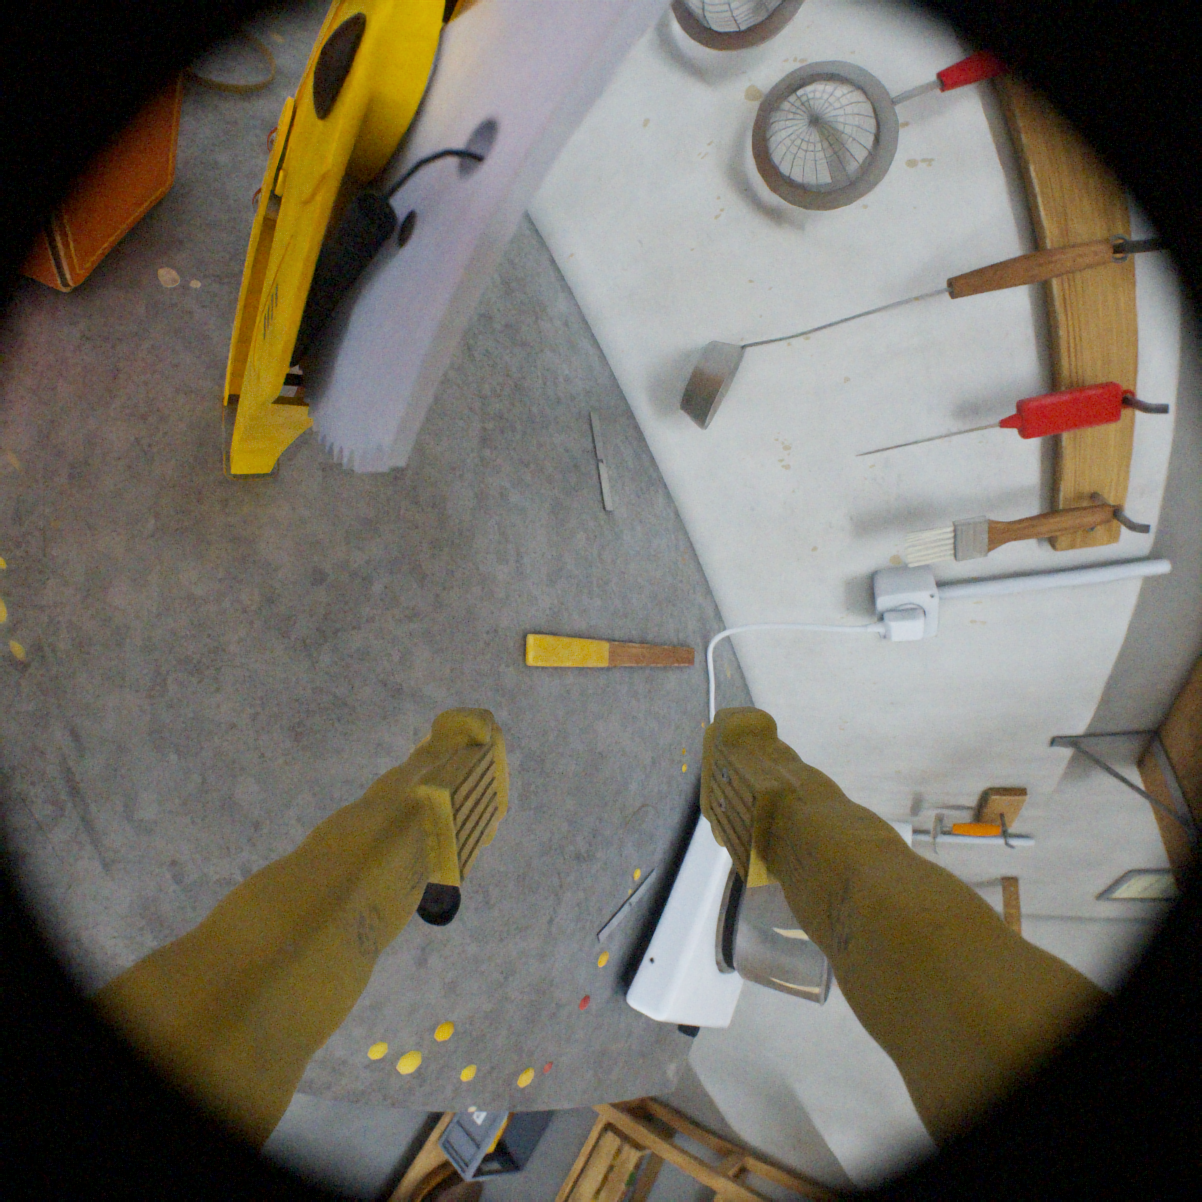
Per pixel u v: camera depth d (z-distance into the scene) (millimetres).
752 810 71
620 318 373
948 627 393
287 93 138
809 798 68
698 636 493
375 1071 131
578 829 291
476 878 215
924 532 295
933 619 352
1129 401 150
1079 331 168
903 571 378
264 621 152
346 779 170
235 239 134
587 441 360
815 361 313
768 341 278
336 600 180
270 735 146
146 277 104
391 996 155
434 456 234
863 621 453
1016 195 151
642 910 342
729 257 290
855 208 218
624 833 335
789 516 424
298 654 162
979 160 150
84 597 93
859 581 425
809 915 51
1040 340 199
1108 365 166
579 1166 493
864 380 301
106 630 99
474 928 206
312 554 173
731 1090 691
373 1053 134
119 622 103
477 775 86
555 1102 212
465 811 77
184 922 97
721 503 457
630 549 394
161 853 99
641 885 343
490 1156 621
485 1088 175
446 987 180
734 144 224
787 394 345
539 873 254
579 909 278
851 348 290
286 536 163
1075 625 298
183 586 125
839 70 138
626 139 252
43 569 81
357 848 51
